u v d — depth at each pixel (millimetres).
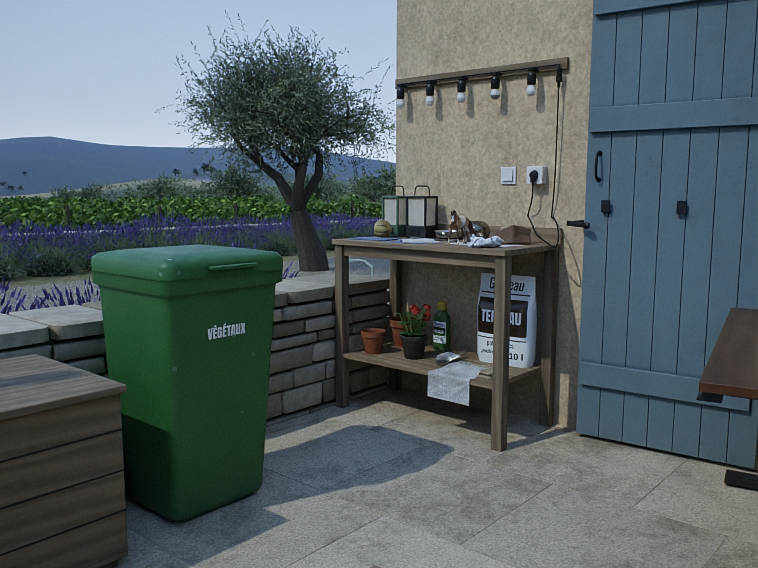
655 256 2856
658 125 2776
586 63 3048
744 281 2676
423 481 2651
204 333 2229
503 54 3306
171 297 2122
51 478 1854
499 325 2894
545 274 3200
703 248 2748
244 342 2360
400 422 3330
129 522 2317
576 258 3168
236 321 2319
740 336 2139
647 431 2958
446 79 3501
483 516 2366
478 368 3116
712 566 2053
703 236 2743
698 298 2778
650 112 2788
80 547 1932
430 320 3744
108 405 1958
